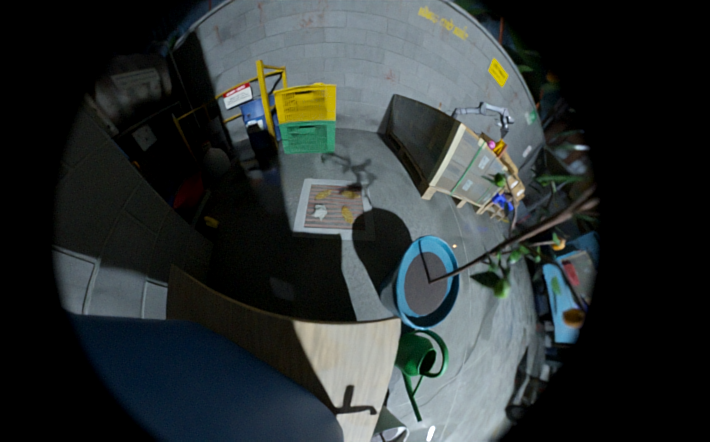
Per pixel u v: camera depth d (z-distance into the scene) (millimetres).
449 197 809
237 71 422
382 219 693
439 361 214
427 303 278
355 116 1171
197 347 58
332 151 985
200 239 503
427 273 329
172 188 843
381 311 467
